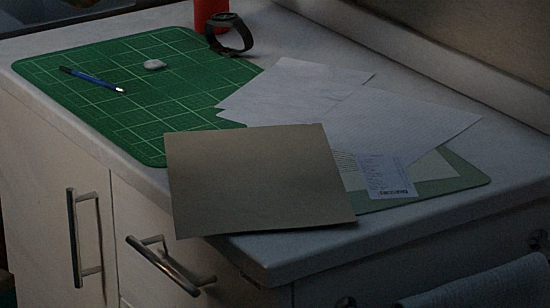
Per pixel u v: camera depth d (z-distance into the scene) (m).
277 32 2.272
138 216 1.911
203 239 1.720
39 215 2.225
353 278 1.696
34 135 2.150
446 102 2.015
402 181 1.783
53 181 2.136
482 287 1.733
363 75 2.102
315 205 1.730
